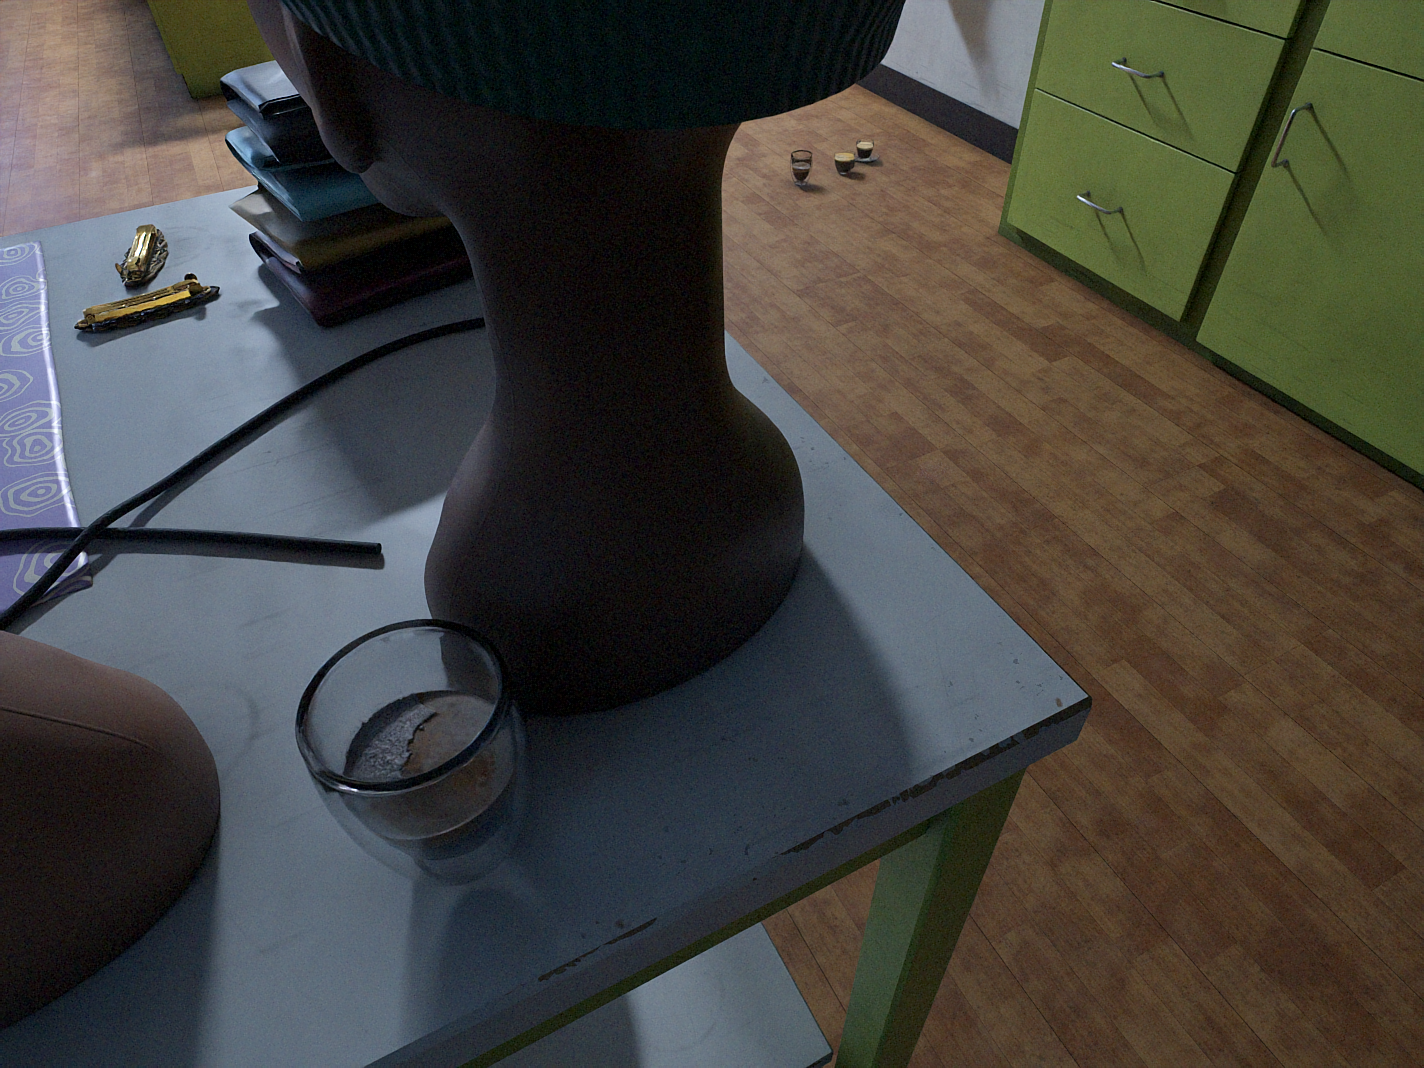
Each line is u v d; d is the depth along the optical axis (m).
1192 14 1.681
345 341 0.564
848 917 1.097
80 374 0.545
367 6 0.172
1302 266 1.655
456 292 0.604
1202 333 1.889
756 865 0.313
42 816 0.263
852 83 0.205
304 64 0.212
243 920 0.304
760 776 0.338
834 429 1.784
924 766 0.339
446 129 0.214
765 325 2.066
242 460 0.481
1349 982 1.030
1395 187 1.475
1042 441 1.741
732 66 0.179
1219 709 1.296
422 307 0.591
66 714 0.279
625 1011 0.757
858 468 0.464
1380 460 1.666
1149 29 1.768
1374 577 1.469
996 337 2.006
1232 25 1.623
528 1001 0.289
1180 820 1.176
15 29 3.969
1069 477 1.664
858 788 0.333
